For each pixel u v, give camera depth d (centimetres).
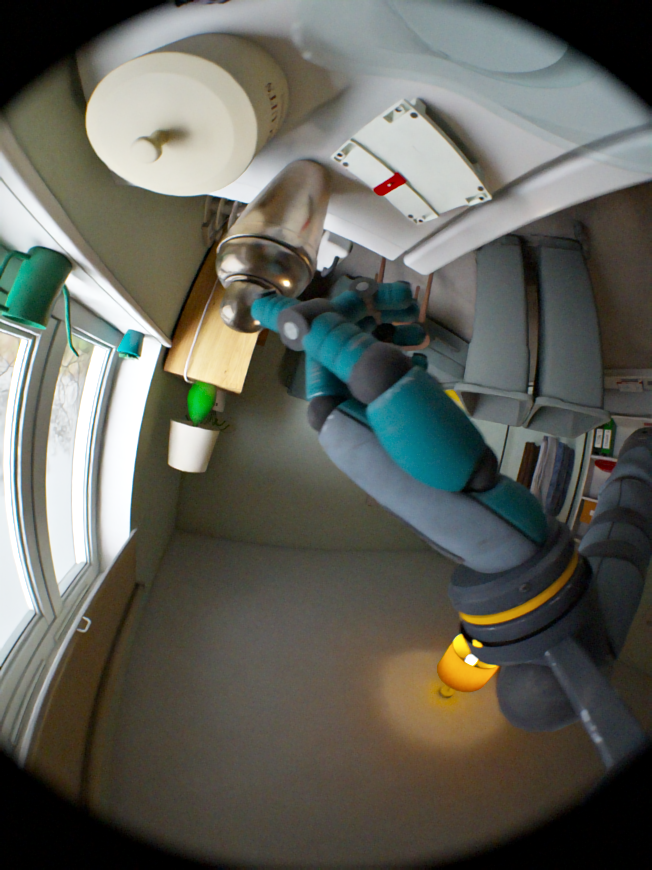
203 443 104.5
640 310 62.0
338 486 264.2
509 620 5.9
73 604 49.3
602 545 8.7
